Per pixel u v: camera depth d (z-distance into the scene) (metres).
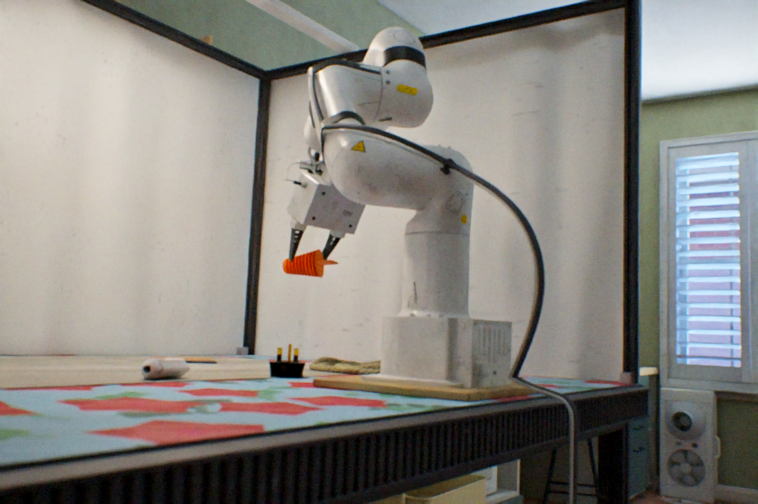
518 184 1.370
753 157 4.363
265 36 2.847
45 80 1.310
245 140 1.729
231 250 1.674
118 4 1.401
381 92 0.999
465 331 0.798
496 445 0.688
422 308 0.846
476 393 0.746
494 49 1.448
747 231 4.334
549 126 1.362
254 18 2.800
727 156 4.615
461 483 2.219
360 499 0.572
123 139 1.433
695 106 4.635
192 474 0.382
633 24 1.257
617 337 1.255
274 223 1.708
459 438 0.628
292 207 1.282
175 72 1.565
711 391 4.309
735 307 4.363
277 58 2.900
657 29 3.664
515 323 1.343
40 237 1.292
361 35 3.372
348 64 0.994
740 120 4.474
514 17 1.387
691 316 4.433
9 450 0.364
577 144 1.329
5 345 1.249
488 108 1.441
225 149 1.666
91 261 1.383
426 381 0.803
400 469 0.547
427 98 1.021
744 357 4.265
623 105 1.289
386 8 3.548
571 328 1.289
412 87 1.012
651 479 4.475
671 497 4.296
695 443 4.254
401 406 0.664
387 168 0.836
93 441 0.402
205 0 2.600
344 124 0.842
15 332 1.259
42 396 0.618
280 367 0.963
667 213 4.601
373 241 1.557
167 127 1.547
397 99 1.005
